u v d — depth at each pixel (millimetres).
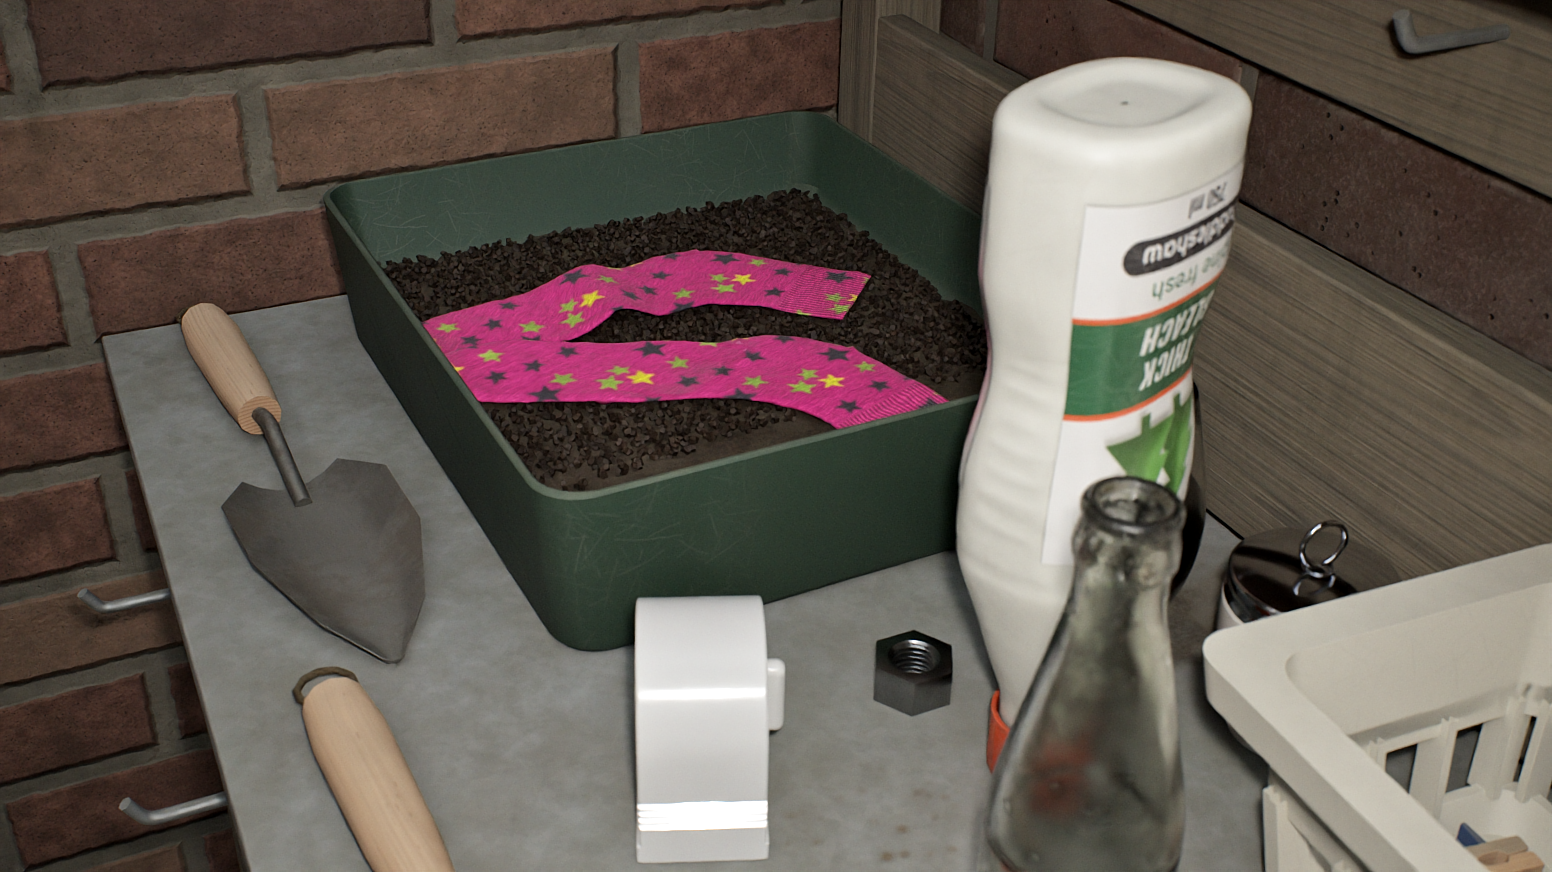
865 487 689
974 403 692
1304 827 523
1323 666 532
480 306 841
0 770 1060
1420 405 640
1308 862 544
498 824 590
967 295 872
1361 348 663
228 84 919
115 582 1033
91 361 960
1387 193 704
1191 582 727
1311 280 681
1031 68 929
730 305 858
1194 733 641
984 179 895
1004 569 533
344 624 675
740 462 647
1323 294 676
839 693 657
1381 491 669
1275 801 532
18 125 881
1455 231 675
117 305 951
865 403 767
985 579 542
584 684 658
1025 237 478
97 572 1024
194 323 864
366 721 597
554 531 632
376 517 737
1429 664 552
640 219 948
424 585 686
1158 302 485
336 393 852
